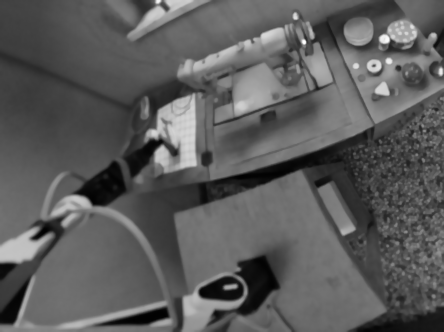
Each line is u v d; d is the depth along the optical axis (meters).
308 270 0.191
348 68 0.554
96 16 0.212
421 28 1.245
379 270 0.262
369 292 0.164
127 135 0.315
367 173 0.933
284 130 0.441
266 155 0.390
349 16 0.695
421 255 0.582
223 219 0.234
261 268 0.170
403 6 0.957
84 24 0.190
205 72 0.343
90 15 0.196
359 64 0.561
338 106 0.494
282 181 0.325
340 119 0.469
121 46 0.316
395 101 0.484
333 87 0.531
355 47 0.602
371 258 0.315
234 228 0.226
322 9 0.724
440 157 0.979
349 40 0.595
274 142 0.416
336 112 0.482
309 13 0.708
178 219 0.196
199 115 0.435
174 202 0.459
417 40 0.620
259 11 0.584
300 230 0.253
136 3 0.337
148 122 0.369
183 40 0.478
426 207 0.781
